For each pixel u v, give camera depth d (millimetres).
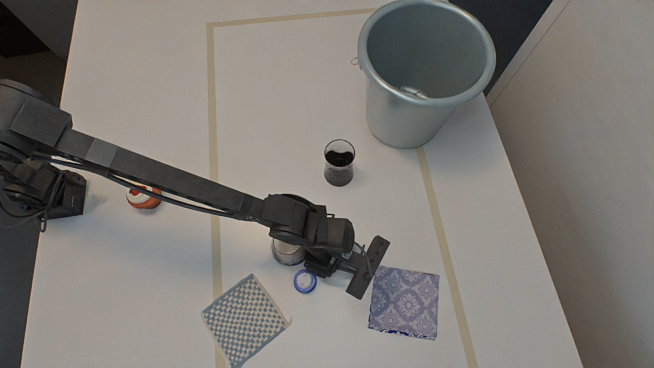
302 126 930
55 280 771
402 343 739
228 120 932
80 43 1020
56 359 713
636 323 789
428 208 852
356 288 624
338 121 937
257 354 726
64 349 720
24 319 1383
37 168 666
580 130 860
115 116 930
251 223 829
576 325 992
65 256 791
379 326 747
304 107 952
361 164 892
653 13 637
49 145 402
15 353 1336
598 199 841
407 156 903
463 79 800
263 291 764
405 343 739
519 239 828
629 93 714
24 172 628
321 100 961
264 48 1025
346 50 1028
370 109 828
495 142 924
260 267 792
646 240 732
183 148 899
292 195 592
